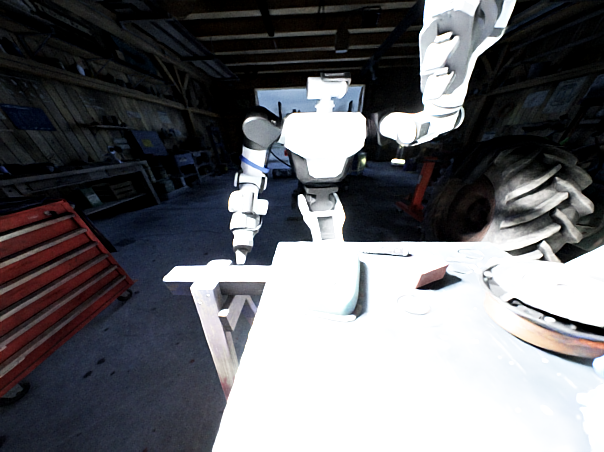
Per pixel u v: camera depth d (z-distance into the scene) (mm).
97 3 3053
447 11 243
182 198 3803
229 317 476
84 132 3012
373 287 395
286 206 3161
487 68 4887
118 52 3390
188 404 813
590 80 3238
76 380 909
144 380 900
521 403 220
